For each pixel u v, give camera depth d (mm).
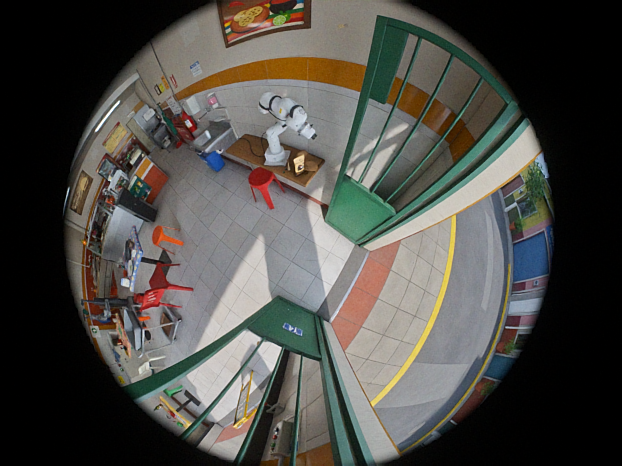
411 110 361
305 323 960
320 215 1734
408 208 637
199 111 1023
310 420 159
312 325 972
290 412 250
